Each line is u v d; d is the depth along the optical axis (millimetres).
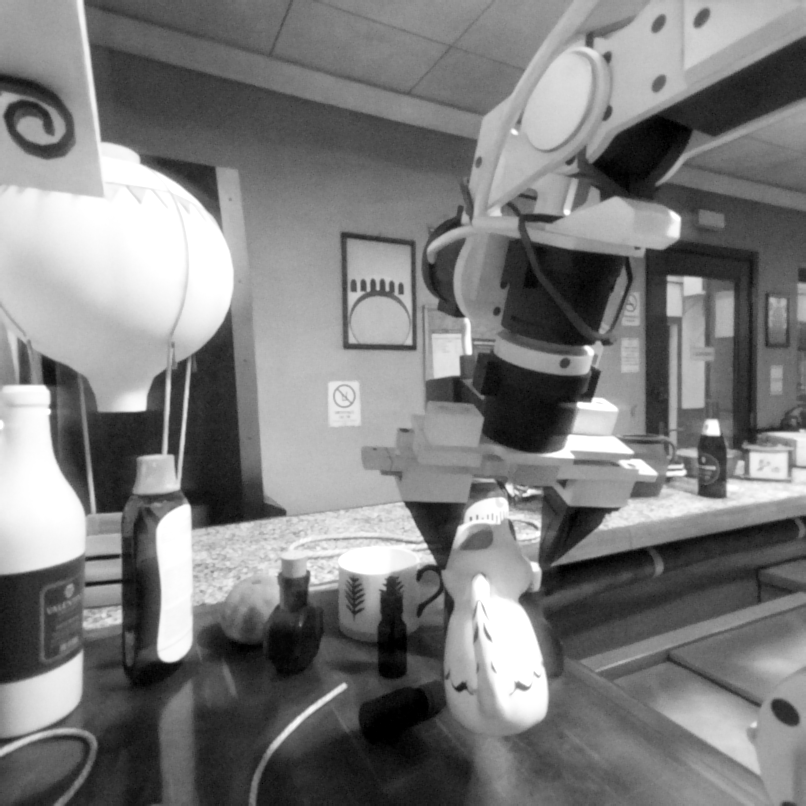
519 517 1060
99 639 610
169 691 503
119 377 706
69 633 469
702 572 1262
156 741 435
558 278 287
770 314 3742
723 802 368
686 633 1053
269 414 2188
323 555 854
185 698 491
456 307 384
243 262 1431
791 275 3850
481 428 314
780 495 1285
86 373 703
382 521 1076
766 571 1336
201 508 1396
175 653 525
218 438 1412
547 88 266
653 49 230
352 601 593
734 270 3559
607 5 1861
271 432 2193
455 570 362
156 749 426
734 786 382
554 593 978
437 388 406
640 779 387
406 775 391
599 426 364
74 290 603
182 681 519
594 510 362
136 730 449
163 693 500
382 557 675
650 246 272
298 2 1816
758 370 3705
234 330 1424
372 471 2403
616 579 1042
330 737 433
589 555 961
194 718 462
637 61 237
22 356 642
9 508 440
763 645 1022
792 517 1335
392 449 343
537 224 350
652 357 3207
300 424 2248
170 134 2005
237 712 468
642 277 3174
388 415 2434
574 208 2920
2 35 294
